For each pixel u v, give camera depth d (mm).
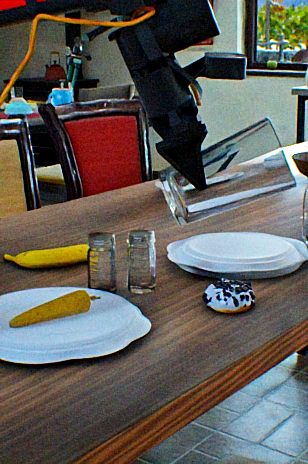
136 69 943
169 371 1006
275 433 2409
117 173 2919
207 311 1217
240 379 1050
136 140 2990
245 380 1061
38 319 1078
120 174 2928
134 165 2974
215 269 1382
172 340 1105
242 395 2660
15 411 904
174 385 966
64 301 1099
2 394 946
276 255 1405
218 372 1004
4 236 1667
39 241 1626
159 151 904
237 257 1394
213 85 5928
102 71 6545
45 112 2757
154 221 1786
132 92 4057
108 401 926
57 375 997
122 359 1043
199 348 1077
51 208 1924
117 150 2925
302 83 5493
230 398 2639
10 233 1691
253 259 1385
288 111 5596
